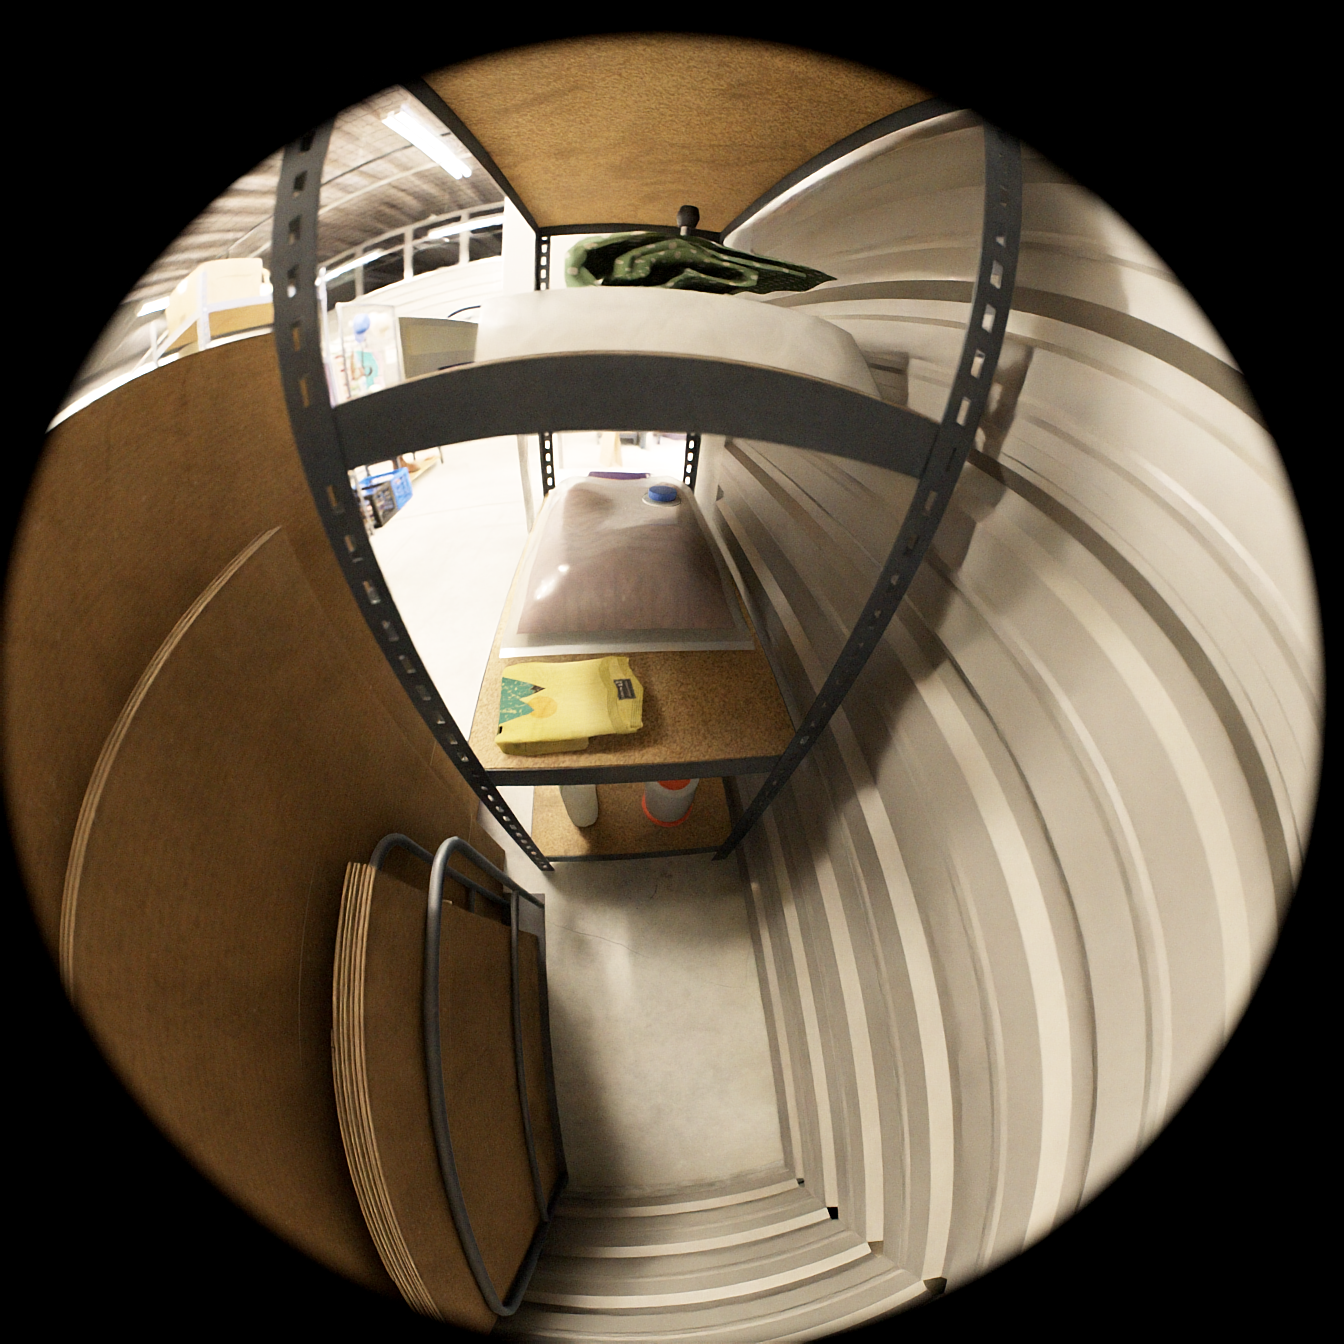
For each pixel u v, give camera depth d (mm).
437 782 516
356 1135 77
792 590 536
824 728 468
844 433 174
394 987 202
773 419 169
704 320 174
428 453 3263
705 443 932
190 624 112
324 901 224
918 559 245
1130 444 58
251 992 100
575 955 685
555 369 139
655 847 749
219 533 160
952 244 83
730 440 767
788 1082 450
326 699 274
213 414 100
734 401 161
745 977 670
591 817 738
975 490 208
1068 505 119
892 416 162
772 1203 218
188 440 86
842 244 194
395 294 2068
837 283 243
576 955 685
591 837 753
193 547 132
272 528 231
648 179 211
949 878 237
